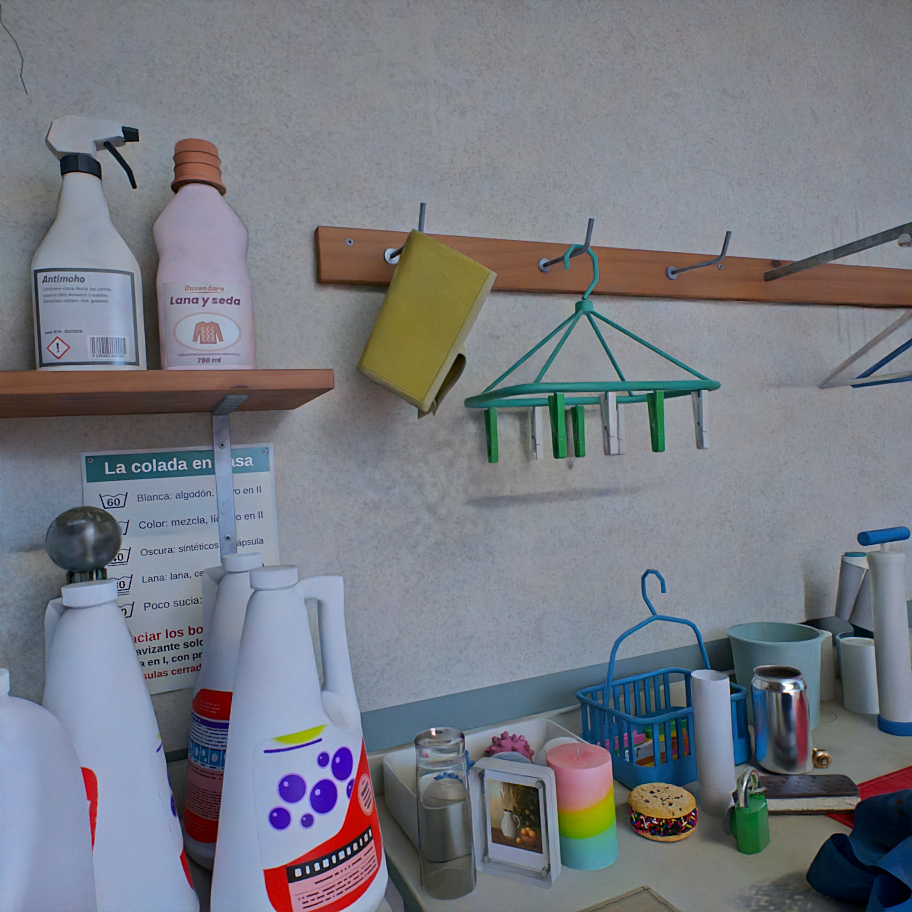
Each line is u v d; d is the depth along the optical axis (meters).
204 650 0.754
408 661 0.930
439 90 0.978
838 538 1.253
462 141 0.989
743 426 1.175
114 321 0.671
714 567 1.139
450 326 0.788
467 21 0.999
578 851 0.696
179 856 0.563
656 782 0.796
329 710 0.606
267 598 0.581
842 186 1.290
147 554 0.806
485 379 0.990
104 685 0.540
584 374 1.055
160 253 0.728
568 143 1.058
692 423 1.132
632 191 1.102
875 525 1.291
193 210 0.725
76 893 0.447
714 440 1.149
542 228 1.035
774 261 1.188
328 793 0.567
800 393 1.229
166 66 0.839
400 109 0.954
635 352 1.093
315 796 0.559
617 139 1.094
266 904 0.536
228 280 0.732
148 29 0.832
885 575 0.966
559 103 1.055
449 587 0.957
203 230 0.724
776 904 0.626
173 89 0.841
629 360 1.088
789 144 1.240
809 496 1.228
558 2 1.061
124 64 0.821
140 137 0.825
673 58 1.144
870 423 1.296
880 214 1.328
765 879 0.663
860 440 1.284
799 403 1.227
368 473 0.918
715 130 1.174
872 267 1.284
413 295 0.801
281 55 0.893
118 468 0.797
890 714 0.969
